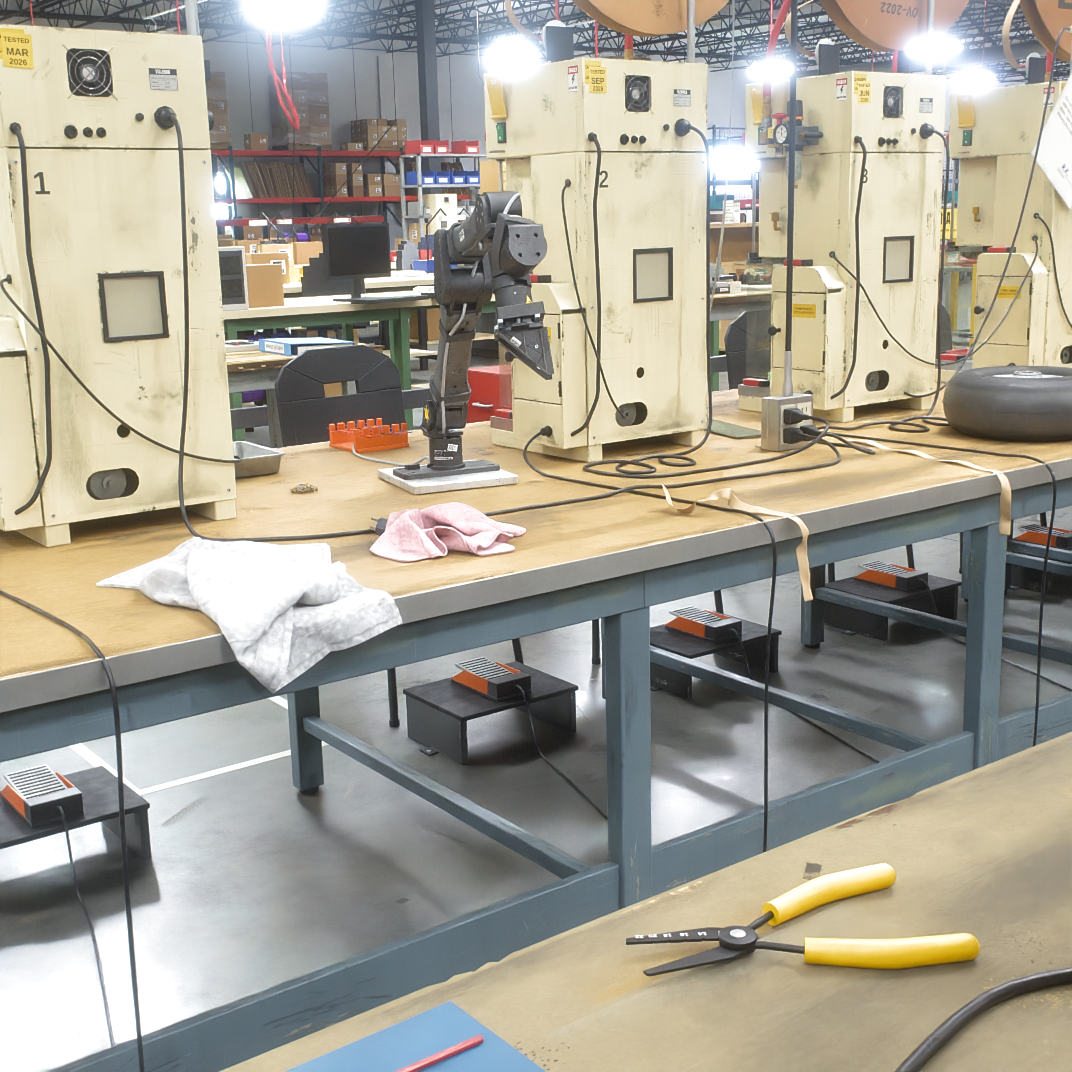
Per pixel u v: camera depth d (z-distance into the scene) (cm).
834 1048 61.9
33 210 206.3
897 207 317.3
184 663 166.1
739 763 324.6
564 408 270.8
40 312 207.6
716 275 304.1
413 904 262.3
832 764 322.7
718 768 322.0
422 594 184.6
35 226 206.8
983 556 264.8
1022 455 267.0
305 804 308.3
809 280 312.4
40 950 249.8
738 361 473.2
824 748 332.3
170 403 223.3
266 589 175.9
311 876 274.6
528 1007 65.7
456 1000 66.4
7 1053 219.2
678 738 340.9
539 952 70.5
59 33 204.6
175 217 219.0
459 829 293.7
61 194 208.3
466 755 327.9
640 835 221.7
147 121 214.1
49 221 207.9
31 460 212.3
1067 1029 63.0
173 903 265.4
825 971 68.1
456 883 270.1
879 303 318.9
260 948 248.1
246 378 497.0
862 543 241.5
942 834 82.5
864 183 309.6
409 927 253.9
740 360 473.8
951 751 269.0
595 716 357.1
